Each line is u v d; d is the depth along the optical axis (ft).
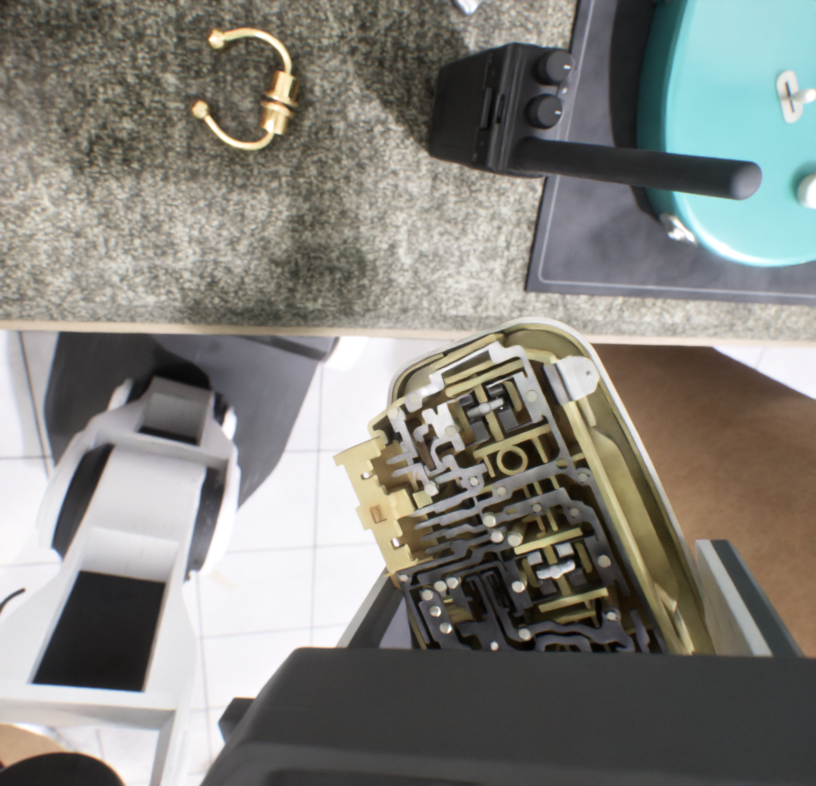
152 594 1.866
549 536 0.445
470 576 0.466
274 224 1.299
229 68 1.149
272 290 1.362
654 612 0.426
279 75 1.122
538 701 0.287
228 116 1.185
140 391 3.008
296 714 0.309
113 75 1.112
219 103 1.172
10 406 3.911
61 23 1.061
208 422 2.649
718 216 1.339
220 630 5.188
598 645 0.483
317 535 4.963
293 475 4.649
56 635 1.608
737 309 1.686
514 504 0.447
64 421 3.467
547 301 1.536
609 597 0.450
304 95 1.199
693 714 0.264
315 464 4.649
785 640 0.344
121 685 1.556
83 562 1.827
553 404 0.488
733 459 2.952
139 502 1.944
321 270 1.368
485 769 0.260
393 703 0.304
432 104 1.262
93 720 1.533
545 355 0.435
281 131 1.168
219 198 1.249
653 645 0.450
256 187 1.256
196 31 1.111
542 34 1.249
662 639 0.423
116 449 2.094
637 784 0.241
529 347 0.521
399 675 0.323
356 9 1.153
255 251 1.315
